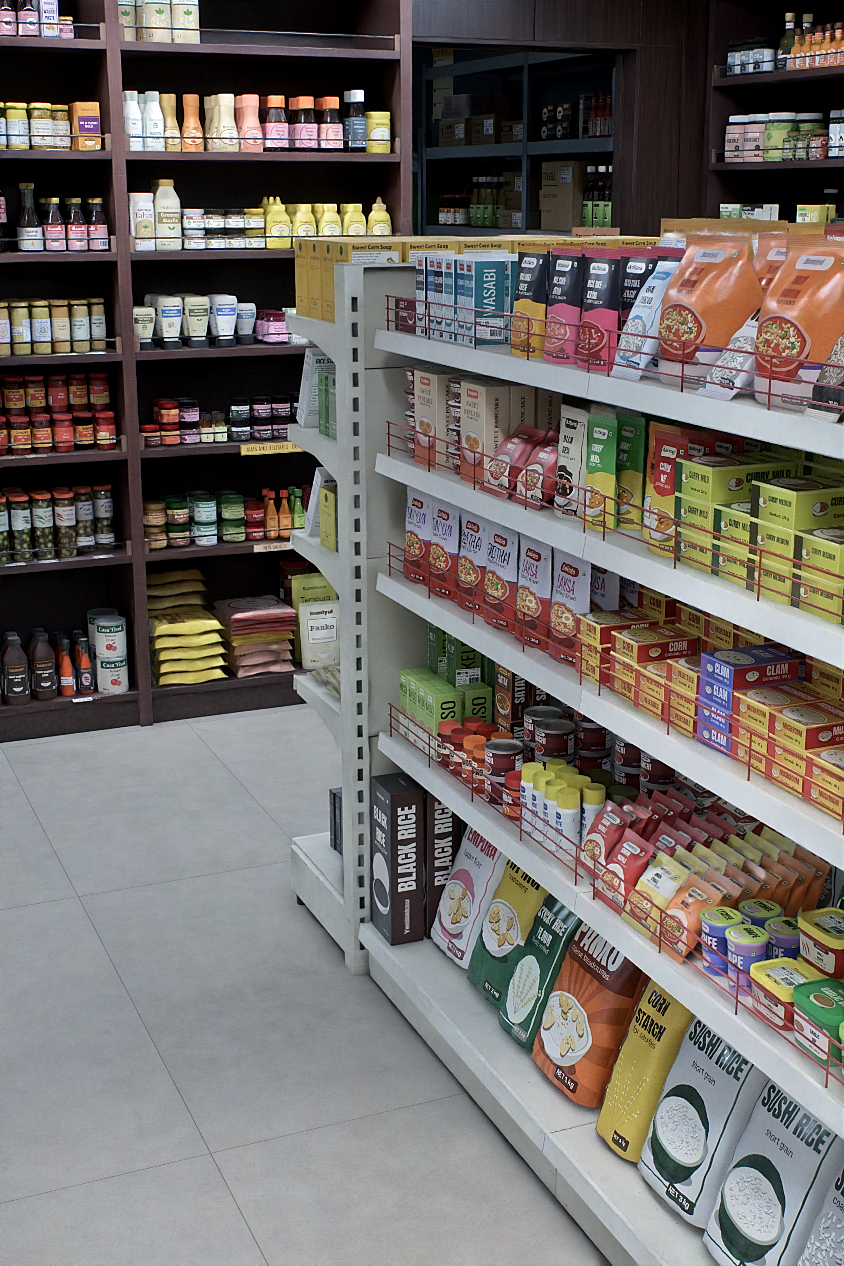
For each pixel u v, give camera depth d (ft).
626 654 8.209
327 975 11.815
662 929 8.078
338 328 10.705
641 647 8.114
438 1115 10.032
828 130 17.893
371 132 16.906
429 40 18.136
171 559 18.342
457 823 11.227
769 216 19.044
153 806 15.052
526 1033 9.799
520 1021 9.864
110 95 15.609
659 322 7.728
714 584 7.224
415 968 10.935
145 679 17.164
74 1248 8.783
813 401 6.442
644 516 8.159
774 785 7.083
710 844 8.590
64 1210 9.108
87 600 18.068
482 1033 10.094
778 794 6.977
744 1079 8.034
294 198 17.913
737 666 7.336
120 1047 10.829
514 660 9.117
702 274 7.368
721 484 7.346
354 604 11.089
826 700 7.218
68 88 16.699
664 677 7.910
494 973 10.331
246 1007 11.355
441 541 10.303
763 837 8.630
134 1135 9.824
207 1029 11.059
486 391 9.395
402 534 11.280
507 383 9.585
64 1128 9.899
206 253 16.347
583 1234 8.894
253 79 17.426
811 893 8.169
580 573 8.733
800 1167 7.491
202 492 17.454
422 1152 9.648
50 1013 11.277
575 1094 9.193
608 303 8.097
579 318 8.438
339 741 11.784
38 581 17.798
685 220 10.451
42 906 12.957
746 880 8.093
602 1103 8.949
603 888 8.627
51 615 17.946
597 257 8.220
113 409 16.899
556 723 9.807
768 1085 7.873
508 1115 9.656
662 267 7.893
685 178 19.835
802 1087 6.910
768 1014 7.359
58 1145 9.724
